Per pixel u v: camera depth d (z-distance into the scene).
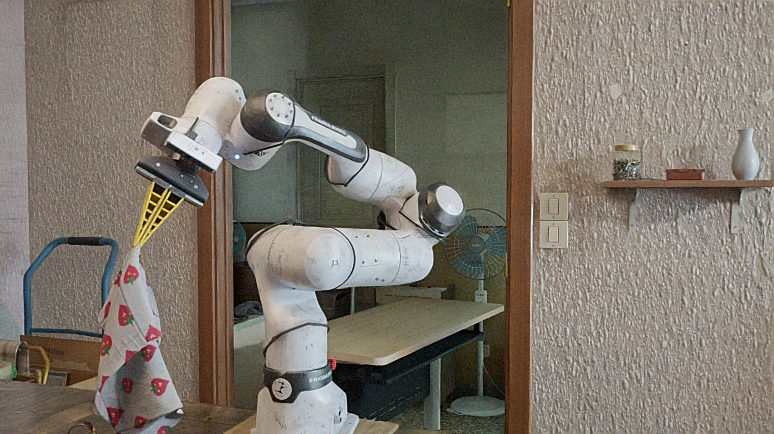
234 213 4.729
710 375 1.842
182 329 2.406
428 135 4.242
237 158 1.239
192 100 1.205
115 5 2.444
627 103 1.883
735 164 1.719
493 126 4.104
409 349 2.274
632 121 1.881
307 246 1.091
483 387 4.180
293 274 1.111
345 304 4.133
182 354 2.410
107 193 2.490
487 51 4.097
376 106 4.411
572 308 1.956
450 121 4.191
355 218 4.493
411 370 2.407
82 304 2.551
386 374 2.293
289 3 4.522
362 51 4.364
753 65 1.777
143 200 2.439
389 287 3.958
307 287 1.118
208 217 2.335
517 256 1.988
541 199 1.963
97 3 2.470
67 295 2.573
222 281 2.378
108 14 2.456
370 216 4.445
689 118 1.833
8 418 1.361
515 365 2.004
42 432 1.281
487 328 4.168
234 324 2.614
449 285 4.237
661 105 1.854
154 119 1.129
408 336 2.436
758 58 1.772
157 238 2.425
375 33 4.330
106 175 2.489
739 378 1.818
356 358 2.152
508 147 1.996
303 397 1.157
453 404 3.994
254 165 1.256
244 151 1.217
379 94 4.401
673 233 1.858
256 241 1.217
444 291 3.892
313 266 1.085
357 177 1.319
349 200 4.494
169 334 2.425
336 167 1.299
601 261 1.924
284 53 4.550
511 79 1.976
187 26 2.347
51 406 1.439
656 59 1.854
